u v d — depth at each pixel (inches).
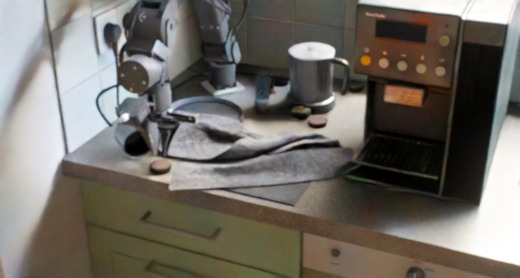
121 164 55.04
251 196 50.68
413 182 51.35
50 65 52.87
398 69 47.37
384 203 49.90
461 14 44.47
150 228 57.48
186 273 57.92
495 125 48.26
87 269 62.35
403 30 46.07
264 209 49.90
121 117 48.09
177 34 69.42
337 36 68.43
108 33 57.18
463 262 45.26
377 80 53.08
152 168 53.57
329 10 67.63
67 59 54.15
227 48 63.80
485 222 47.75
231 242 54.61
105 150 57.08
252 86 68.43
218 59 65.01
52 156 54.99
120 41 59.76
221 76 66.19
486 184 51.21
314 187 51.86
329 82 61.91
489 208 49.26
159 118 52.42
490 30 43.26
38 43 51.20
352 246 50.17
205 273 57.16
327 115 62.62
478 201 49.05
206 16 60.97
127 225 58.41
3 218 50.97
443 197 49.76
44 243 55.96
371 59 47.84
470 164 53.64
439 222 47.78
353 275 51.23
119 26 57.53
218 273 56.58
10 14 48.05
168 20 49.26
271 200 50.11
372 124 55.44
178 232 54.18
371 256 49.88
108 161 55.47
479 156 54.73
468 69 51.06
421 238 46.16
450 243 45.66
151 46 48.79
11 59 48.90
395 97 49.67
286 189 51.32
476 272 45.19
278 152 54.96
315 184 52.23
